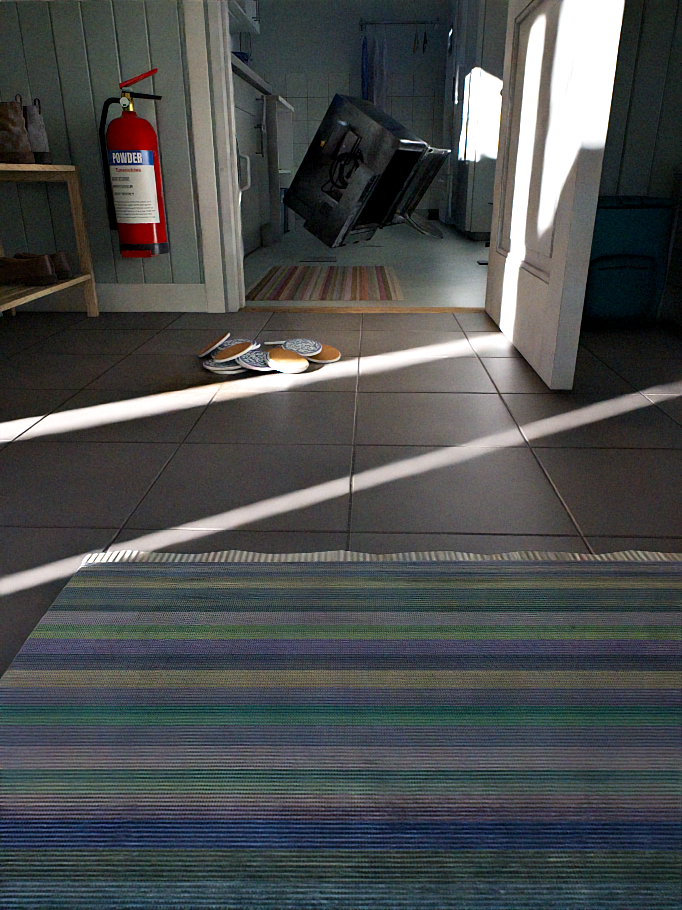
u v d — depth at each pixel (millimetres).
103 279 2227
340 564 785
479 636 662
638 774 510
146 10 1925
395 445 1148
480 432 1201
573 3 1296
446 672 615
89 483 1009
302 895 425
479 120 4286
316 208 4067
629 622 682
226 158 2072
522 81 1730
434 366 1613
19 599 734
